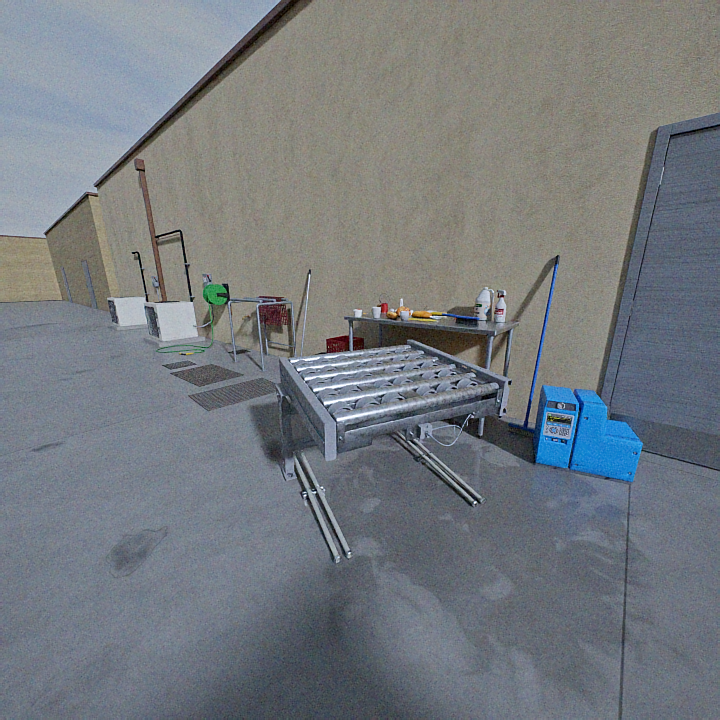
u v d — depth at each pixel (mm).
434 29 2633
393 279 3428
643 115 1953
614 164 2086
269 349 5401
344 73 3290
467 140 2646
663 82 1872
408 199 3113
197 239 6317
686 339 2036
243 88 4406
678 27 1792
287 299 4524
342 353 2032
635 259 2107
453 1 2499
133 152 7551
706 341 1979
